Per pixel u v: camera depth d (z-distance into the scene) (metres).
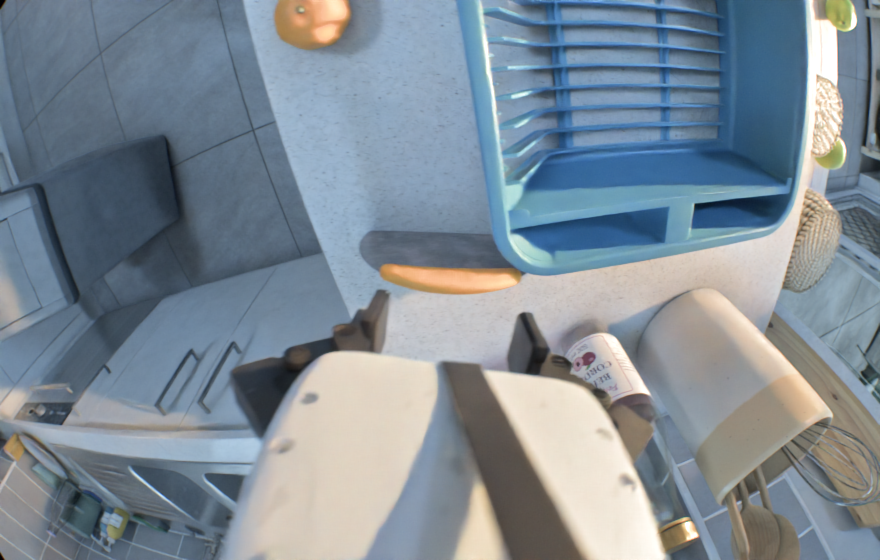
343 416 0.080
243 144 1.058
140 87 0.874
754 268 0.391
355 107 0.273
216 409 0.599
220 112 0.986
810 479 0.333
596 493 0.067
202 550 0.812
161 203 1.020
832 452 0.324
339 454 0.068
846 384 0.416
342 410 0.082
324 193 0.310
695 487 0.413
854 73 0.885
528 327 0.167
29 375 0.788
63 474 0.686
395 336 0.402
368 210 0.323
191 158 1.053
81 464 0.654
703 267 0.383
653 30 0.243
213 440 0.511
